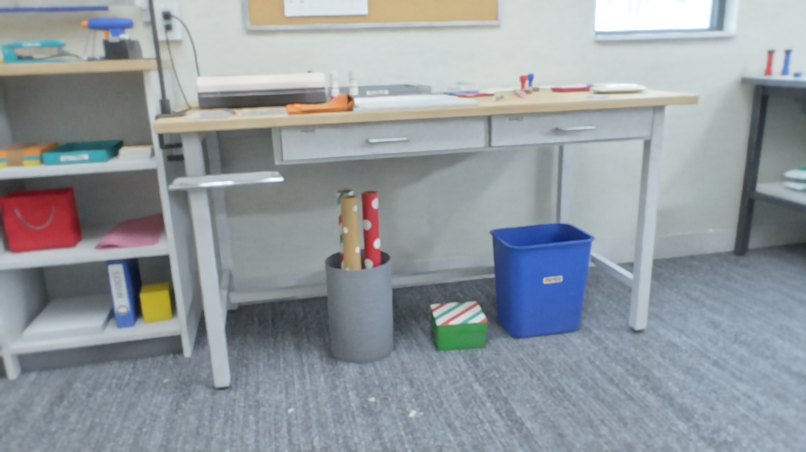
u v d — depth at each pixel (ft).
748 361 5.798
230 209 7.182
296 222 7.398
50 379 5.878
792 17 8.134
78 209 6.739
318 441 4.804
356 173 7.399
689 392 5.315
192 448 4.767
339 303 5.861
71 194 6.056
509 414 5.078
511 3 7.260
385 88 6.428
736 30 8.004
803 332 6.338
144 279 7.103
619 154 8.114
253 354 6.244
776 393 5.258
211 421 5.114
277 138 5.032
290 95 5.706
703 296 7.318
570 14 7.455
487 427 4.913
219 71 6.751
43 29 6.274
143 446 4.811
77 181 6.660
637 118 5.640
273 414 5.186
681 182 8.441
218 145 6.730
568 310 6.403
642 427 4.849
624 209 8.356
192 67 6.680
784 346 6.061
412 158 7.503
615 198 8.279
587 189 8.149
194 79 6.717
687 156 8.351
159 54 4.849
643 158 6.003
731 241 8.877
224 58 6.727
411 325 6.791
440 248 7.908
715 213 8.702
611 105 5.397
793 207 7.691
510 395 5.357
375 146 5.170
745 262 8.400
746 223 8.506
